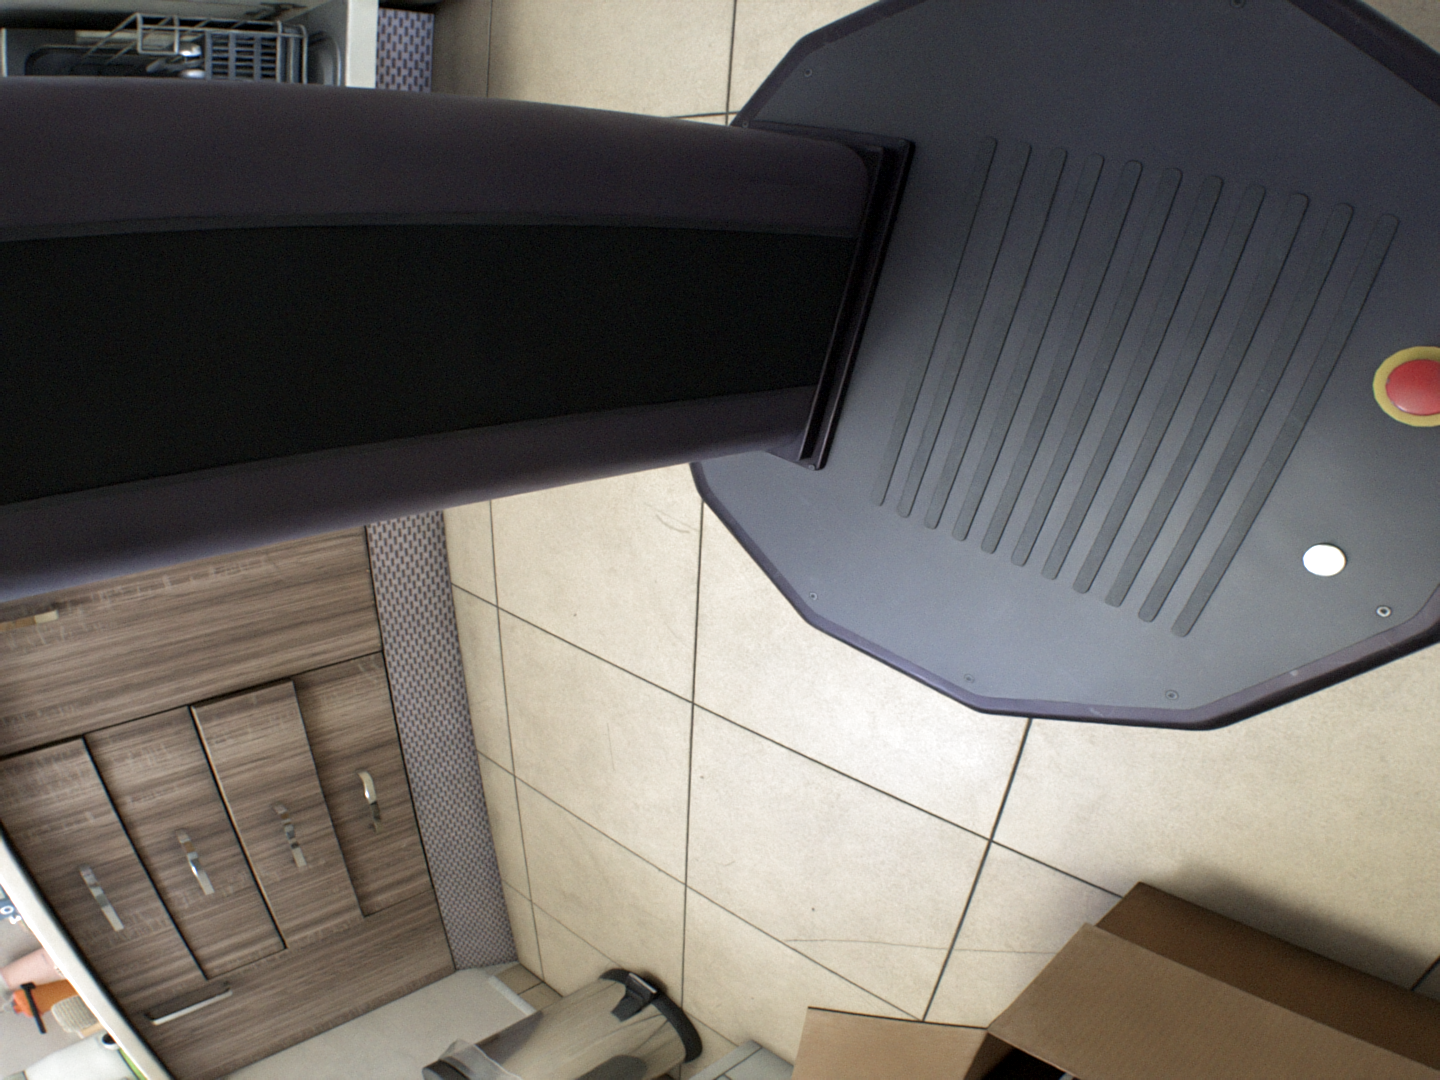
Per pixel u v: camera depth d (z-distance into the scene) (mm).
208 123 284
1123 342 487
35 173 252
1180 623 516
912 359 582
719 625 1193
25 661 1170
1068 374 515
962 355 555
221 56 889
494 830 1922
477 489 475
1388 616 434
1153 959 713
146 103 269
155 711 1346
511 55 1109
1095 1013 682
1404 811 681
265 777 1516
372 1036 1866
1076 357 508
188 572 1311
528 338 439
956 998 1125
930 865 1079
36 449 306
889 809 1095
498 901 2029
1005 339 534
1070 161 467
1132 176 447
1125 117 437
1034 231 496
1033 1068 822
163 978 1492
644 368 502
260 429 369
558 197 402
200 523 374
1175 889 857
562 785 1631
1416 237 368
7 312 272
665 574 1233
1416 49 335
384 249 360
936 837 1058
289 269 337
